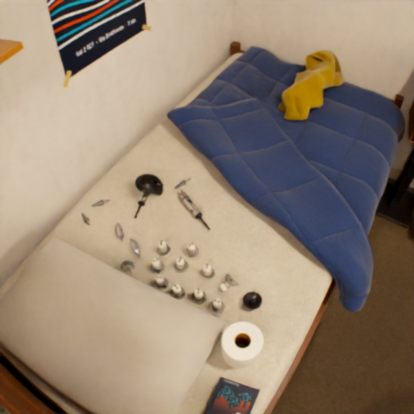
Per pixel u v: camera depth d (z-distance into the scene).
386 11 1.331
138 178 1.236
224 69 1.729
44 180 1.165
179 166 1.360
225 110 1.482
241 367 0.881
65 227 1.201
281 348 0.923
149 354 0.822
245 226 1.182
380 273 1.625
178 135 1.467
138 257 1.124
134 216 1.205
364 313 1.505
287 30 1.718
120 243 1.157
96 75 1.176
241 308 1.005
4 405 0.512
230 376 0.882
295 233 1.082
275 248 1.123
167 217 1.217
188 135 1.375
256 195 1.180
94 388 0.769
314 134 1.409
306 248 1.077
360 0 1.371
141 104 1.477
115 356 0.818
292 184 1.223
